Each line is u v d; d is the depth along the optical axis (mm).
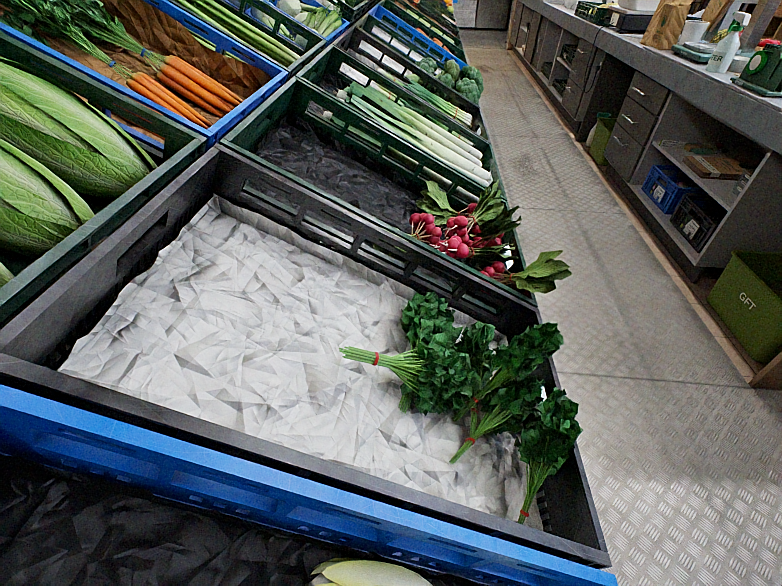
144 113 525
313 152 883
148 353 421
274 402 450
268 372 474
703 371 1454
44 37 679
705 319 1664
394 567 361
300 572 358
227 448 322
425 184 986
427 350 530
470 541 352
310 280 613
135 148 506
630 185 2375
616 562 992
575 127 3404
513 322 719
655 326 1628
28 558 284
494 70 5145
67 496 316
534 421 513
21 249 402
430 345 546
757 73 1525
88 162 465
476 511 375
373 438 486
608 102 3021
